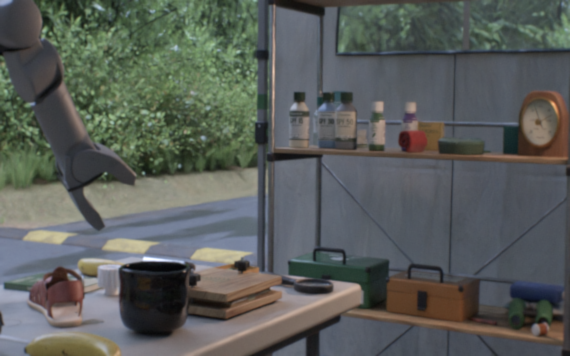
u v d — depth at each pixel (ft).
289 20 11.490
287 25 11.505
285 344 5.709
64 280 5.622
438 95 10.638
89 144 5.133
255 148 51.362
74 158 5.069
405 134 9.216
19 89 4.975
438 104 10.647
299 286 6.145
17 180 35.571
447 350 10.593
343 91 10.404
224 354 4.922
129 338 4.878
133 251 26.510
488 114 10.279
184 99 45.715
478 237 10.397
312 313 5.846
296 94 9.942
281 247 11.669
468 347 10.484
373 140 9.491
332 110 9.915
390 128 10.894
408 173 10.796
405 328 10.923
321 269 9.850
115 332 5.003
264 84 11.486
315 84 11.392
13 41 4.805
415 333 10.914
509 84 10.218
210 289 5.407
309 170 11.466
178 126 48.674
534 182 10.037
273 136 9.831
